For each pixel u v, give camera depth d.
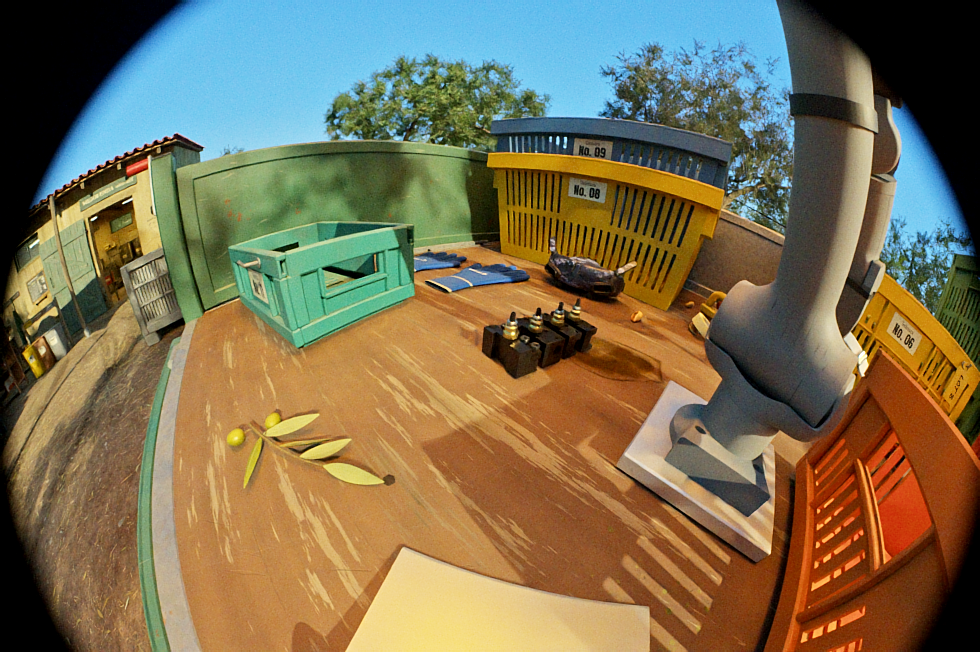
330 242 0.258
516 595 0.129
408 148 0.516
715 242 0.651
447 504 0.174
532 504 0.180
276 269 0.221
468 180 0.691
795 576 0.100
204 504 0.131
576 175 0.499
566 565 0.147
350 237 0.277
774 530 0.154
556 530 0.166
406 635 0.102
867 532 0.056
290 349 0.294
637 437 0.210
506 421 0.239
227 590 0.096
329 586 0.120
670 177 0.371
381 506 0.166
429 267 0.556
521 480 0.194
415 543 0.151
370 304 0.349
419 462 0.198
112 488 0.456
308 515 0.150
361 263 0.430
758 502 0.141
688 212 0.397
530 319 0.329
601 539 0.161
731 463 0.156
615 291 0.493
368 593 0.122
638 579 0.139
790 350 0.113
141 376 1.009
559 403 0.264
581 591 0.134
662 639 0.107
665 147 0.354
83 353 1.055
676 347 0.400
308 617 0.102
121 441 0.631
